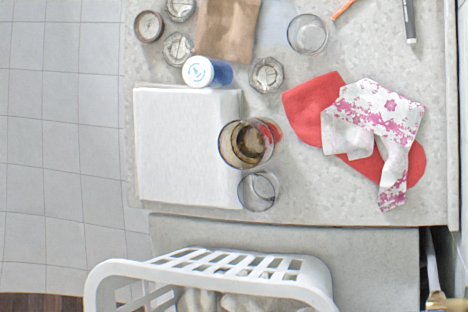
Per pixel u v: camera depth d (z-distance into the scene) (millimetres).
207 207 772
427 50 826
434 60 823
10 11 1730
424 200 784
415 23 833
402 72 820
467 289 606
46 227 1581
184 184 763
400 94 814
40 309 1525
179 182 764
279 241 815
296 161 793
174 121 782
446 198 785
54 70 1692
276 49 824
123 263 561
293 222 775
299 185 786
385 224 777
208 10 815
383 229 827
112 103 1677
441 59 824
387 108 781
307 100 803
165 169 767
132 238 1589
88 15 1732
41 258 1559
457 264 784
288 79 816
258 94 811
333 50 825
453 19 795
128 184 779
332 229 824
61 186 1613
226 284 561
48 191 1607
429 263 768
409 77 818
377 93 784
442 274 1042
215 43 818
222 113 773
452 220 741
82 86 1684
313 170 791
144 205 773
